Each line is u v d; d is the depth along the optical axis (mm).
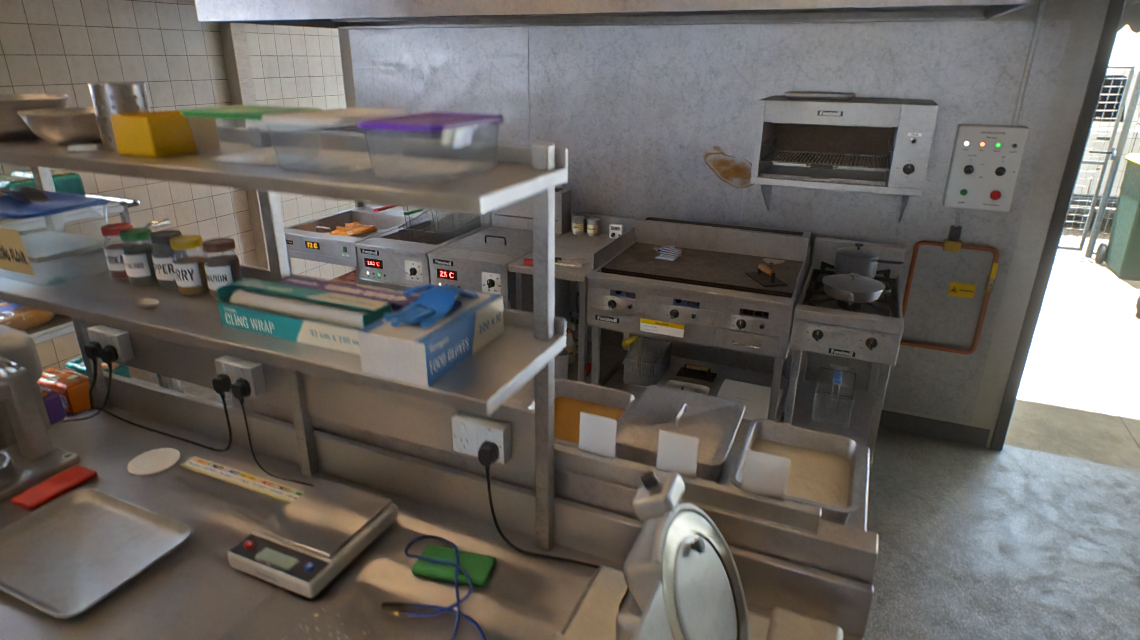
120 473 1607
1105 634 2305
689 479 1253
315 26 3903
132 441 1740
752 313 2966
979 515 2902
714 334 2932
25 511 1472
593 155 3764
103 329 1743
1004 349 3236
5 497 1509
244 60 4651
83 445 1721
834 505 1478
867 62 3080
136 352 1750
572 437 1734
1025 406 3815
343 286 1318
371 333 1044
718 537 1063
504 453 1303
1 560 1328
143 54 4121
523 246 3537
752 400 3377
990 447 3394
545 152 1080
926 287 3285
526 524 1399
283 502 1506
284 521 1358
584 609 1138
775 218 3471
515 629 1176
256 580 1282
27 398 1576
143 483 1570
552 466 1307
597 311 3132
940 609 2406
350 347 1138
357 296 1263
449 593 1254
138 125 1177
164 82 4268
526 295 3501
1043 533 2794
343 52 4219
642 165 3668
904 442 3451
